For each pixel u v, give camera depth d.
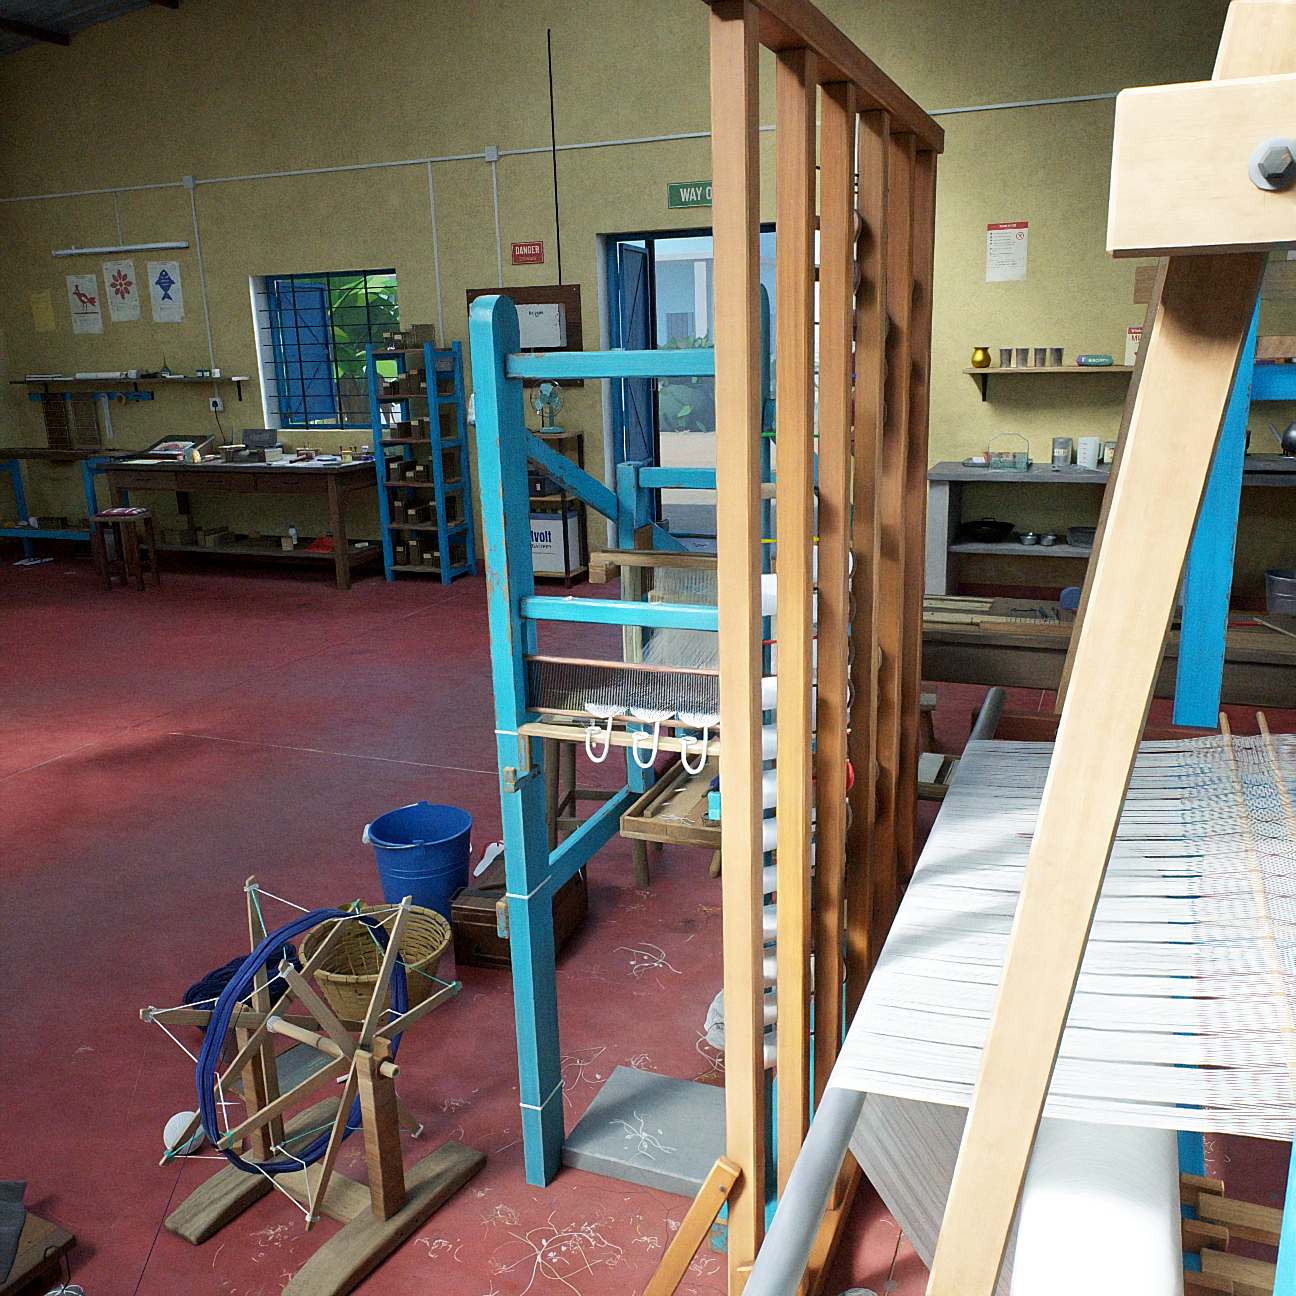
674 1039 2.676
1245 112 0.537
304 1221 2.155
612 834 2.509
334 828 3.893
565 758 3.609
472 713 5.044
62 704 5.346
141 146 8.200
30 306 8.937
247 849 3.751
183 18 7.823
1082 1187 1.422
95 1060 2.661
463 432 7.745
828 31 1.430
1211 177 0.549
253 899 2.129
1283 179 0.537
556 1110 2.245
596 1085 2.520
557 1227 2.122
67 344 8.895
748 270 1.234
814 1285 1.888
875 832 2.354
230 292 8.229
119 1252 2.094
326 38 7.475
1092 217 6.119
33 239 8.764
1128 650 0.666
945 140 6.287
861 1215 2.129
